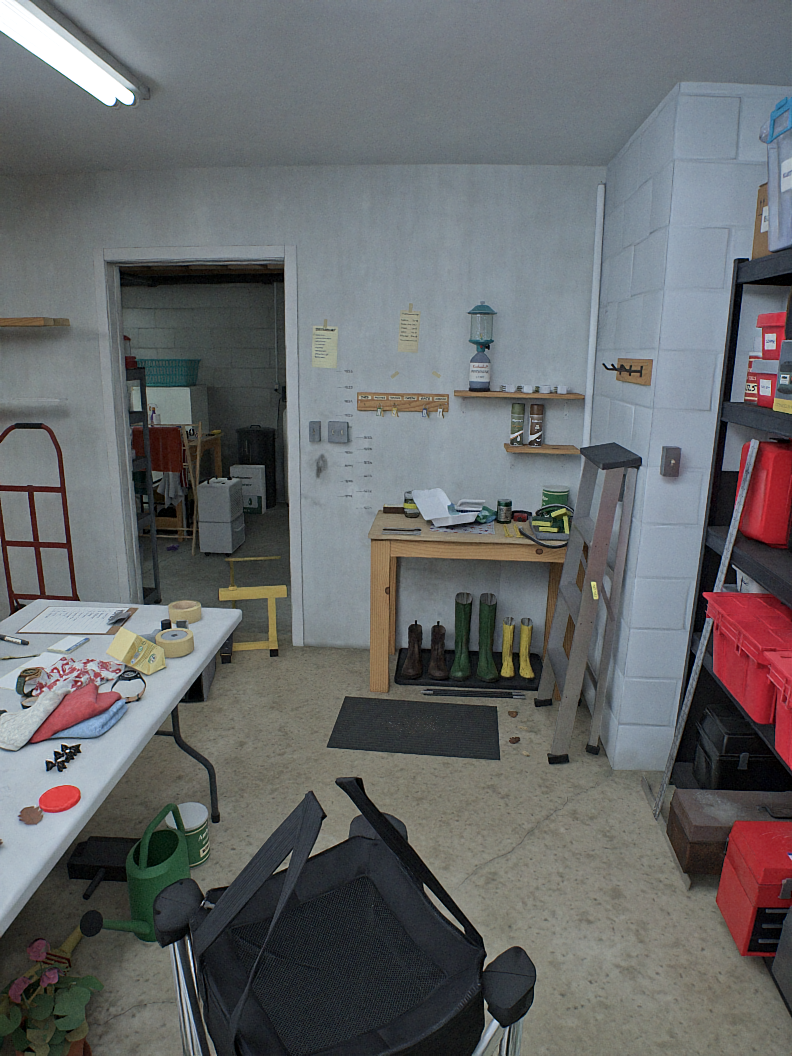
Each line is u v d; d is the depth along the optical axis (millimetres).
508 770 2667
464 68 2028
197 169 3208
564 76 2064
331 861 1030
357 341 3354
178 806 2171
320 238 3246
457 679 3369
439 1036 782
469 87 2181
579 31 1756
